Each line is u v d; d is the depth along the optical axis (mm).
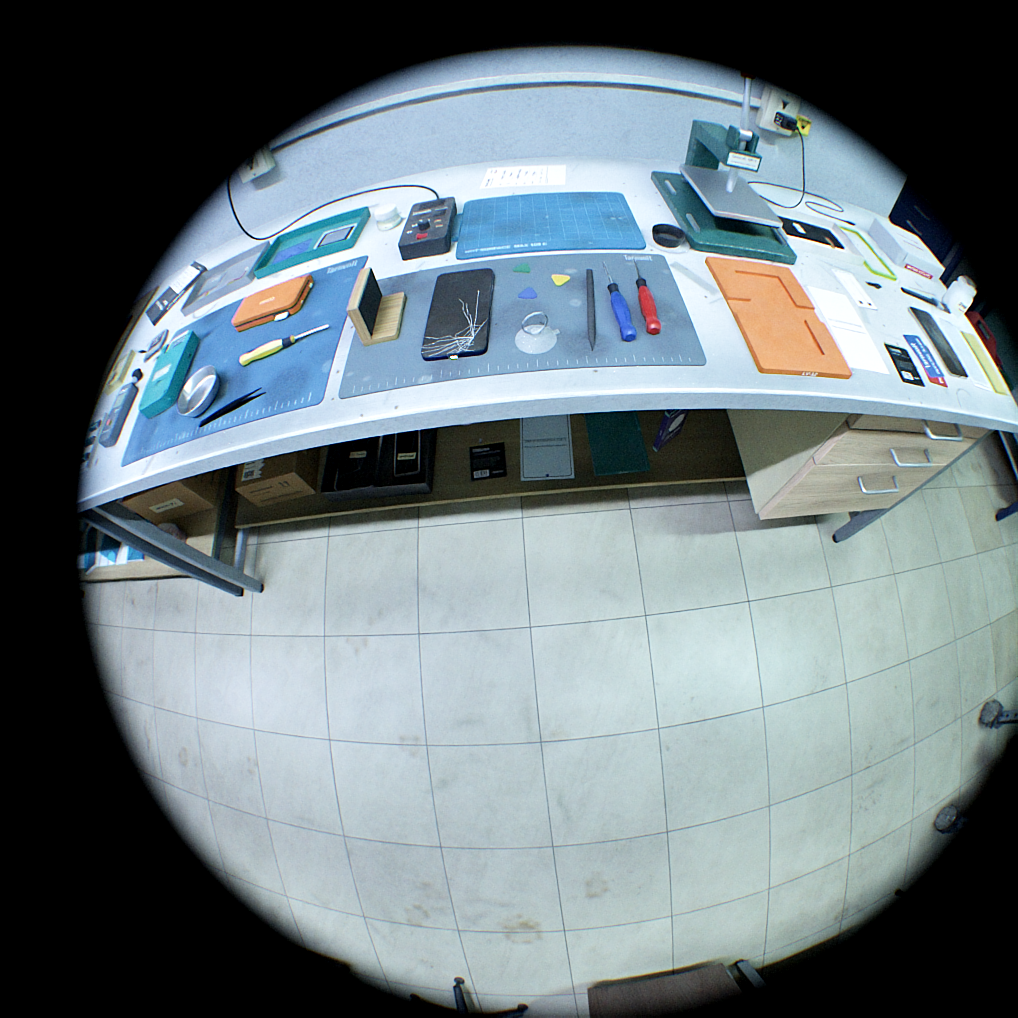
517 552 1201
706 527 1233
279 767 964
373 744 1014
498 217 531
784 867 887
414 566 1183
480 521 1230
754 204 486
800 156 577
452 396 419
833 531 1235
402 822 942
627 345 441
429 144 562
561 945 816
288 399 420
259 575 1160
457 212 549
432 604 1149
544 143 603
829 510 902
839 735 1023
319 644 1100
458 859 912
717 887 879
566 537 1217
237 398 425
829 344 452
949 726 996
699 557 1203
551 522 1231
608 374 429
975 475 1342
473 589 1166
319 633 1110
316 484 1083
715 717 1056
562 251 504
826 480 736
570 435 1139
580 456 1120
